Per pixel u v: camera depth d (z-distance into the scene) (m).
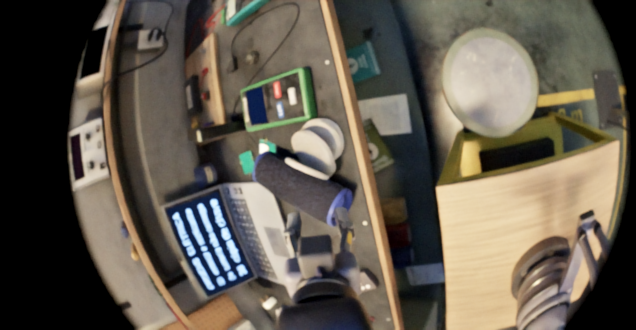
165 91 0.636
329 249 0.149
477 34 0.537
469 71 0.575
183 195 0.667
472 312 0.517
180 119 0.694
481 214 0.476
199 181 0.694
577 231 0.206
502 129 0.562
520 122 0.532
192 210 0.578
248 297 0.786
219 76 0.596
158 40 0.554
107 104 0.268
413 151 1.103
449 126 1.192
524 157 0.820
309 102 0.452
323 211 0.421
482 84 0.566
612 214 0.609
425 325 0.850
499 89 0.546
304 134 0.419
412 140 1.095
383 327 0.528
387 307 0.504
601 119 0.672
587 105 0.738
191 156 0.723
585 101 0.743
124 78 0.463
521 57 0.490
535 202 0.406
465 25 1.030
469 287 0.513
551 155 0.748
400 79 1.062
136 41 0.486
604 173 0.277
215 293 0.567
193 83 0.614
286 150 0.532
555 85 0.849
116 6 0.229
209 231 0.607
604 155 0.275
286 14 0.464
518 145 0.879
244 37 0.532
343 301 0.114
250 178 0.613
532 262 0.379
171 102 0.661
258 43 0.513
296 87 0.450
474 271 0.501
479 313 0.506
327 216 0.420
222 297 0.663
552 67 0.834
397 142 1.129
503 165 0.873
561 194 0.366
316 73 0.460
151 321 0.330
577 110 0.791
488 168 0.908
